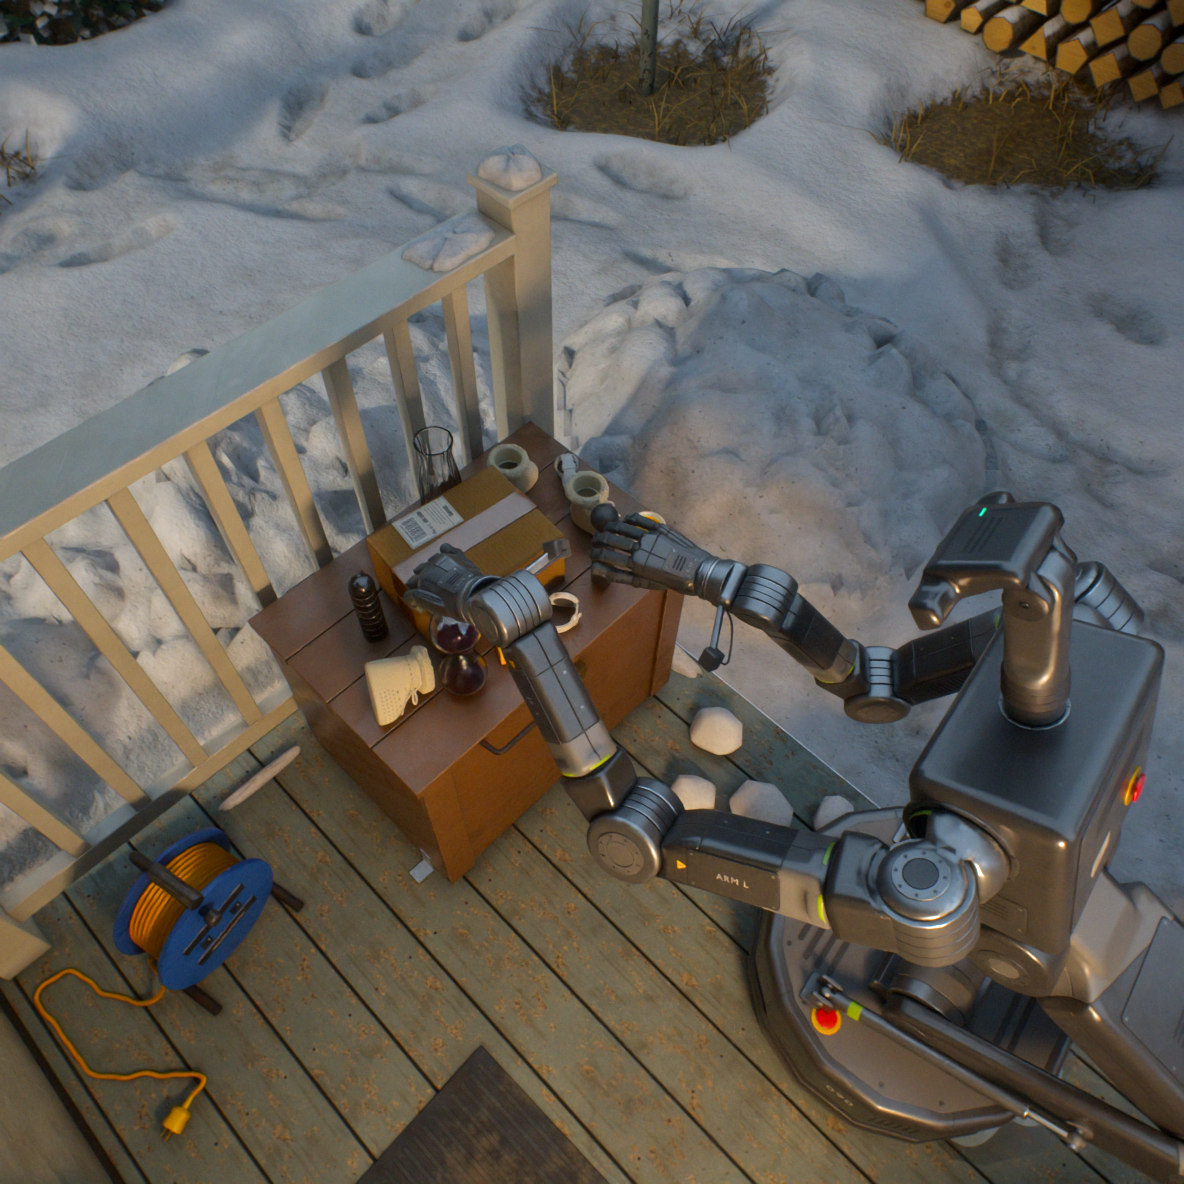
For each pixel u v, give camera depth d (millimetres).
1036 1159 1625
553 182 1519
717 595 1215
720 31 3598
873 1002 1523
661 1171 1604
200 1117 1635
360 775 1836
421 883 1868
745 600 1190
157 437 1265
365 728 1488
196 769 1829
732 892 1029
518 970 1781
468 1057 1696
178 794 1835
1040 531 851
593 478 1668
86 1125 1631
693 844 1034
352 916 1829
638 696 2030
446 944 1804
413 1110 1647
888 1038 1429
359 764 1753
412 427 1690
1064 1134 1275
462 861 1796
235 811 1942
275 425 1444
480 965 1784
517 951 1800
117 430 1271
